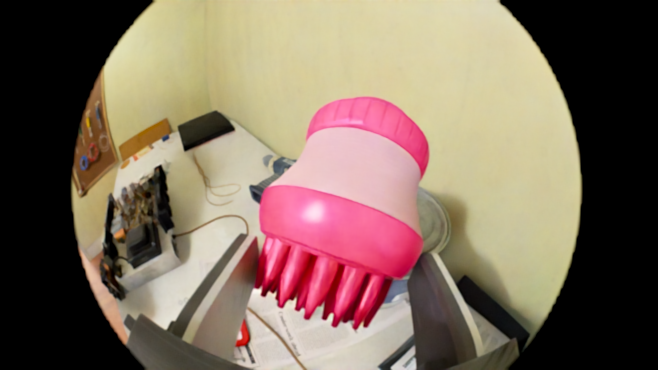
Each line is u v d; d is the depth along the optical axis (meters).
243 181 0.671
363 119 0.084
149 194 0.503
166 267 0.395
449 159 0.330
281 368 0.283
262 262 0.083
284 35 0.496
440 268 0.075
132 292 0.324
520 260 0.255
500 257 0.297
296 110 0.616
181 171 0.712
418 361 0.056
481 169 0.286
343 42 0.378
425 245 0.281
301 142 0.670
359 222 0.065
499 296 0.309
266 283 0.074
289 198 0.072
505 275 0.291
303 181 0.074
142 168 0.736
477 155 0.283
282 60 0.557
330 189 0.069
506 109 0.209
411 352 0.296
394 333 0.340
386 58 0.330
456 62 0.239
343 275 0.070
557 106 0.115
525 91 0.164
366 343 0.328
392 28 0.285
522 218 0.241
